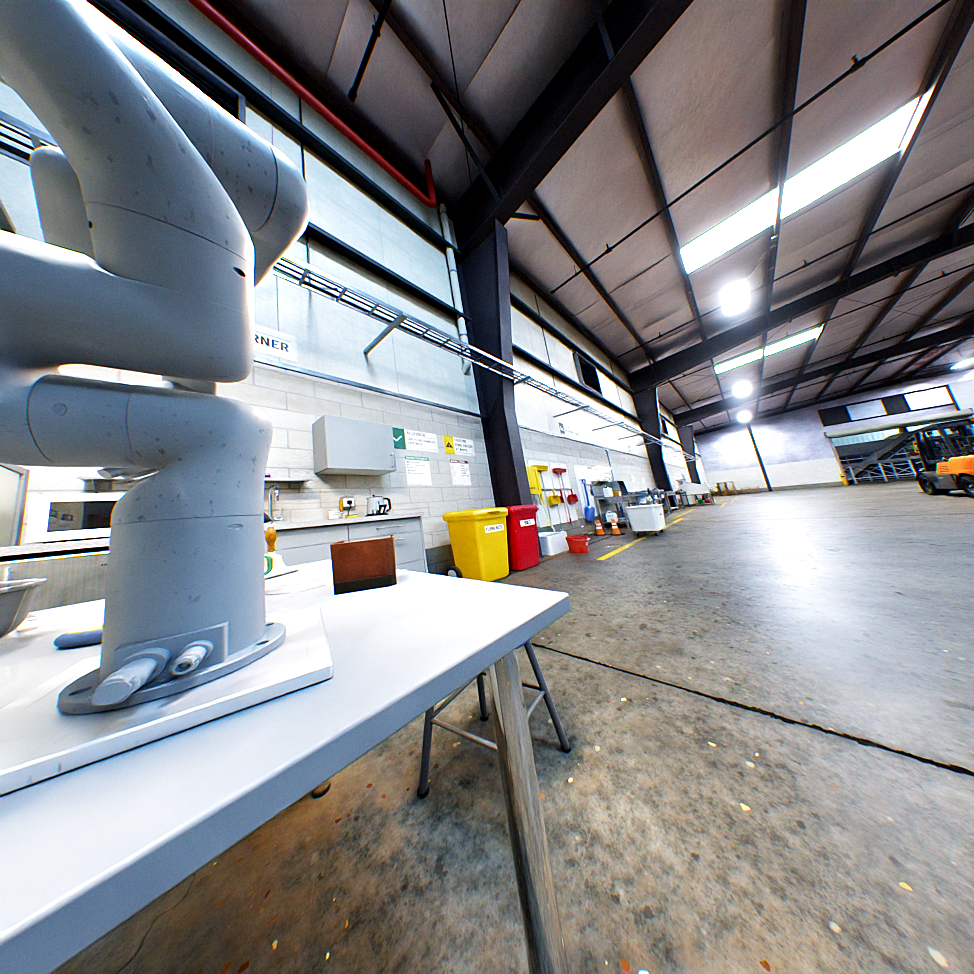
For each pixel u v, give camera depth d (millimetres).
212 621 220
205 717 173
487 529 2599
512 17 2975
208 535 229
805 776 645
